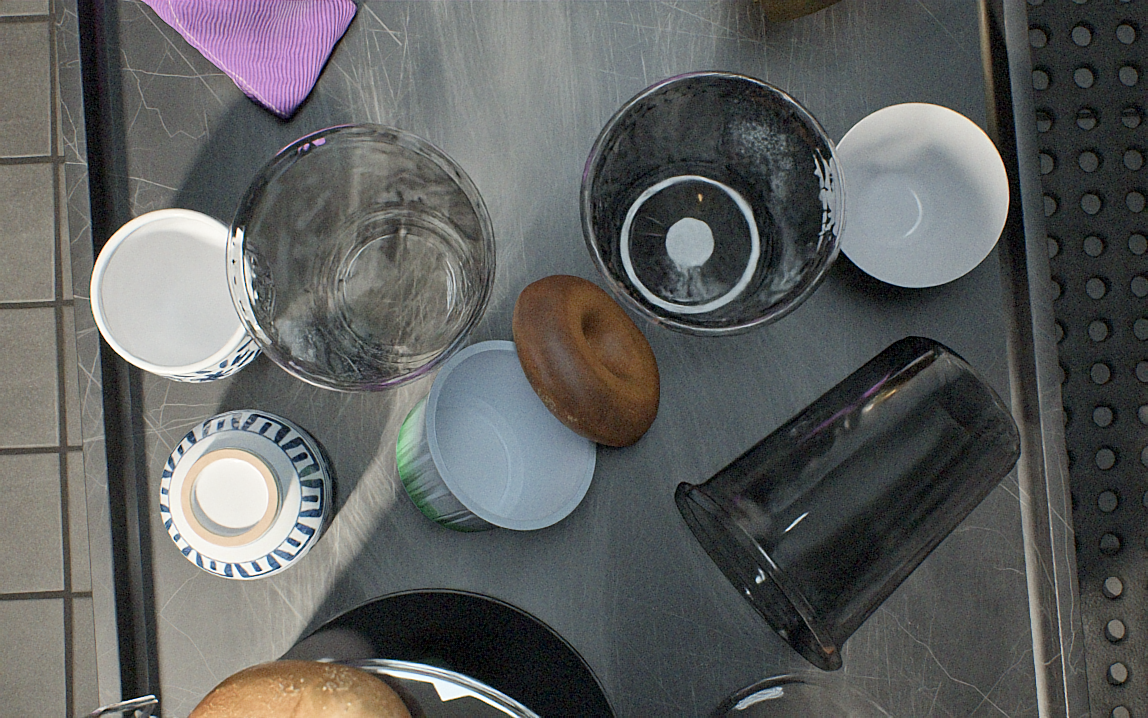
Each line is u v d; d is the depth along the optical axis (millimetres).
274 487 705
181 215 711
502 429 783
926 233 768
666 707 779
